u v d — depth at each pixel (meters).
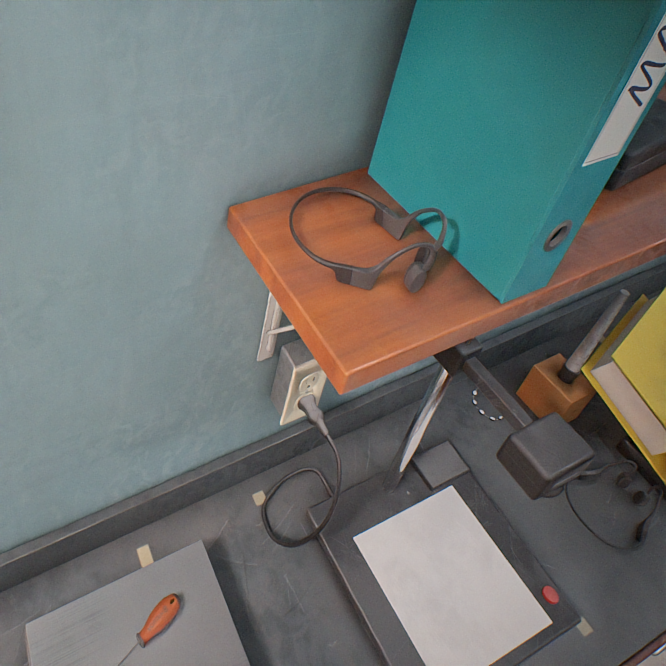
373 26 0.541
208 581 0.787
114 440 0.761
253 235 0.560
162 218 0.570
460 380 1.096
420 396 1.060
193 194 0.569
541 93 0.427
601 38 0.381
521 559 0.848
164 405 0.762
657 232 0.567
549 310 1.127
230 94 0.518
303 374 0.776
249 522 0.908
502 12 0.445
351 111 0.593
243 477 0.947
